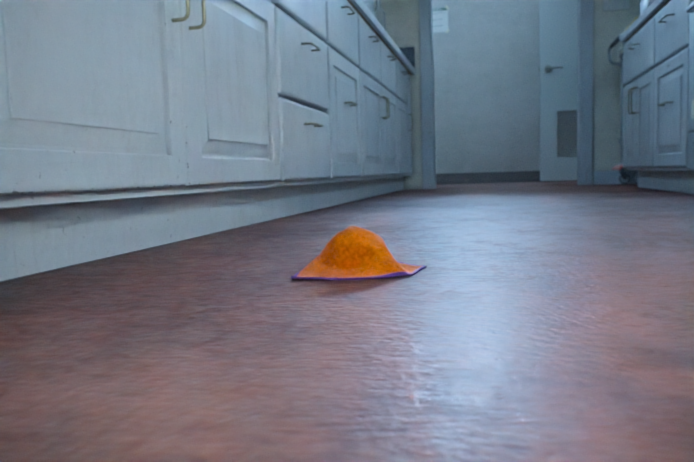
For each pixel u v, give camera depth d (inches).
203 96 48.07
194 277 31.77
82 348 18.86
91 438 12.24
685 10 93.97
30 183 29.64
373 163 117.81
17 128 29.18
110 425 12.87
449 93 225.03
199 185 48.62
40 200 31.46
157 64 41.58
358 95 103.39
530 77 218.73
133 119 38.31
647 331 18.92
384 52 129.20
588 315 21.19
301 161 71.98
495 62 220.77
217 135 50.04
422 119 175.73
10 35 28.57
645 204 78.67
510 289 26.18
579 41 166.71
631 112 125.36
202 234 54.65
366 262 30.53
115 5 36.63
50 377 16.14
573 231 48.79
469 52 222.35
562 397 13.71
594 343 17.82
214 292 27.47
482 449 11.28
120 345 19.09
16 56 28.91
